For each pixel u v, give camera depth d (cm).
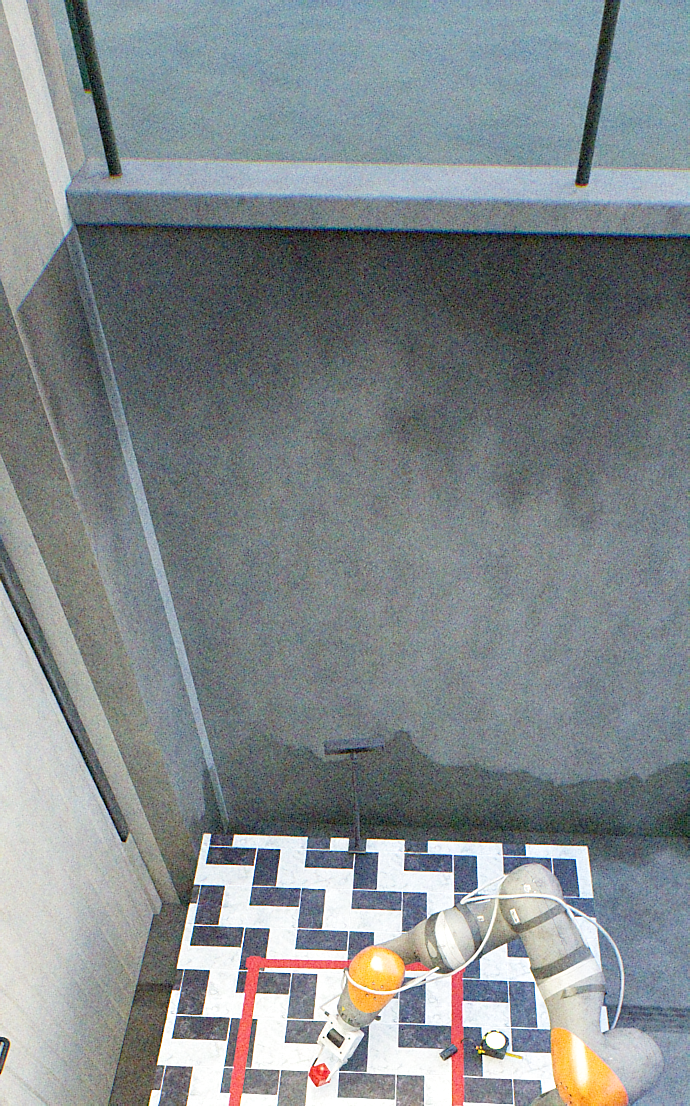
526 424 189.2
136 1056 273.1
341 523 213.0
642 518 208.0
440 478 201.3
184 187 155.4
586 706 265.3
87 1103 243.7
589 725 272.7
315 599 234.0
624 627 237.5
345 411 188.5
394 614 237.3
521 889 133.8
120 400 188.5
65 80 152.8
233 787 309.9
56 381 155.1
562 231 156.4
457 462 197.7
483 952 147.9
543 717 270.5
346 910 205.5
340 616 238.8
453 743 283.3
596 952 199.2
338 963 197.2
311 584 229.7
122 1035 272.6
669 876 314.0
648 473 197.9
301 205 154.8
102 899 249.6
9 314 137.4
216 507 210.7
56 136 150.2
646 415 186.3
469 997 192.4
